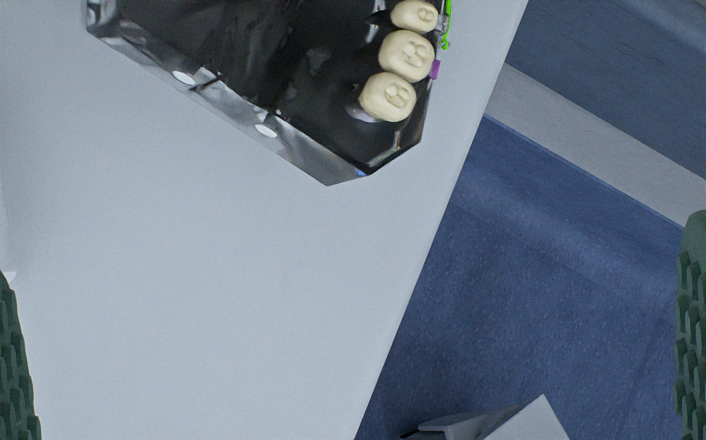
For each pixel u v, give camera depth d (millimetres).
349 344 456
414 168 467
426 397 1476
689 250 159
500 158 1466
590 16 1137
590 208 1492
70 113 433
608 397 1542
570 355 1531
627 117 1251
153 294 437
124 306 434
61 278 429
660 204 1440
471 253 1503
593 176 1436
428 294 1485
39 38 432
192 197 443
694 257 157
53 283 428
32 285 426
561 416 1523
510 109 1379
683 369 164
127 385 433
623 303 1555
